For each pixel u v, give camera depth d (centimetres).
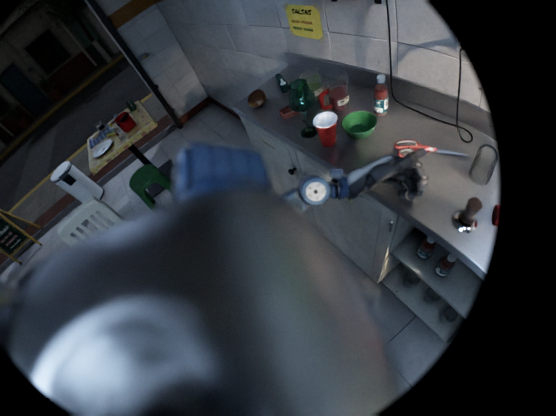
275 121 105.6
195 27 203.1
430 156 65.6
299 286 10.7
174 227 13.9
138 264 12.7
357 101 91.8
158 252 12.8
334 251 15.2
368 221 84.1
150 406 9.9
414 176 58.0
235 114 282.2
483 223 48.7
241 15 135.2
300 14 98.1
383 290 124.6
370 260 106.5
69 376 10.7
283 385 7.8
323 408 7.2
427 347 98.4
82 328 11.4
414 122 74.8
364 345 9.7
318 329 9.3
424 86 71.7
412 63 71.3
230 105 275.1
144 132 204.4
